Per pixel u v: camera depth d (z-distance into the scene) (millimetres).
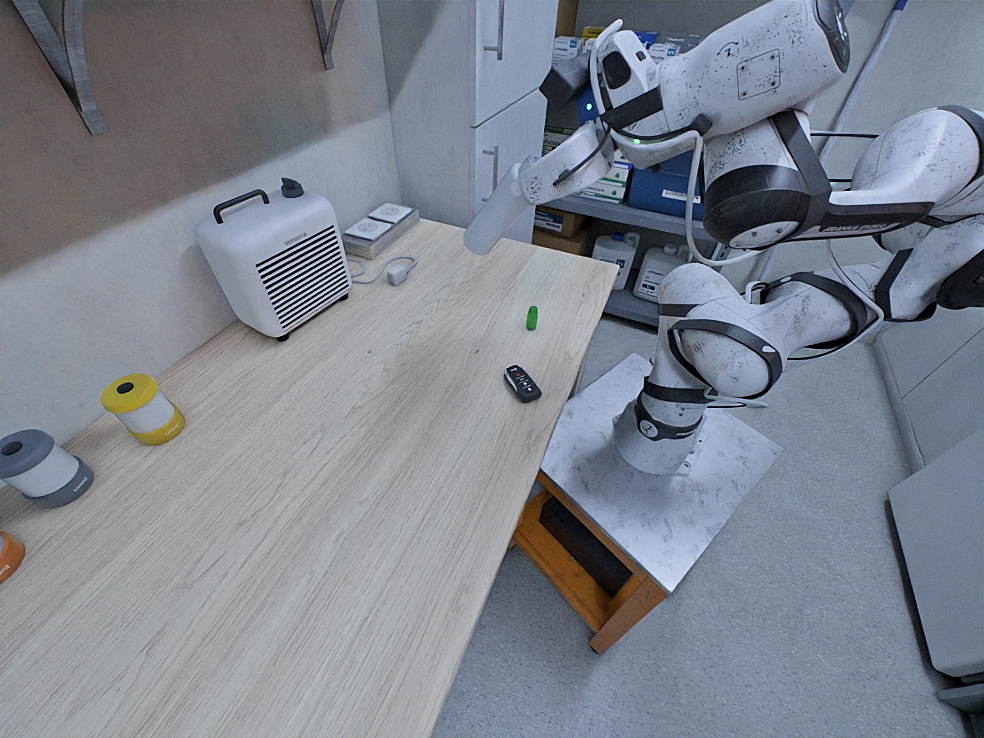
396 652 456
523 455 636
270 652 454
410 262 1016
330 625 473
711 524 768
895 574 1240
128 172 608
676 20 1533
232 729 409
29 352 567
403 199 1251
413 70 996
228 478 599
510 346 809
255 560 521
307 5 785
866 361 1891
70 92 522
